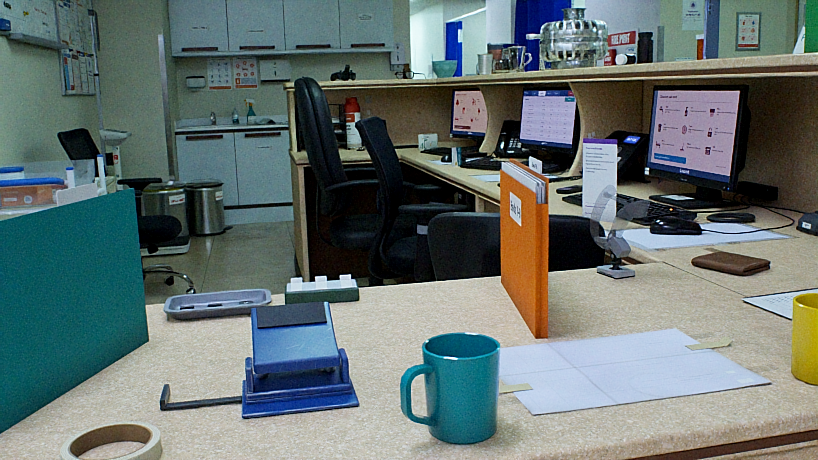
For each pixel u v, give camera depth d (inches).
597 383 34.58
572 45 113.26
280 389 33.22
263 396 32.95
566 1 336.21
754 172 85.61
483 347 30.86
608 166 73.67
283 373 35.11
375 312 46.86
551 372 36.10
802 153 77.64
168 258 206.85
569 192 94.09
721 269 53.61
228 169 253.25
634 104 108.99
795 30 260.19
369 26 263.92
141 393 35.02
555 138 125.25
